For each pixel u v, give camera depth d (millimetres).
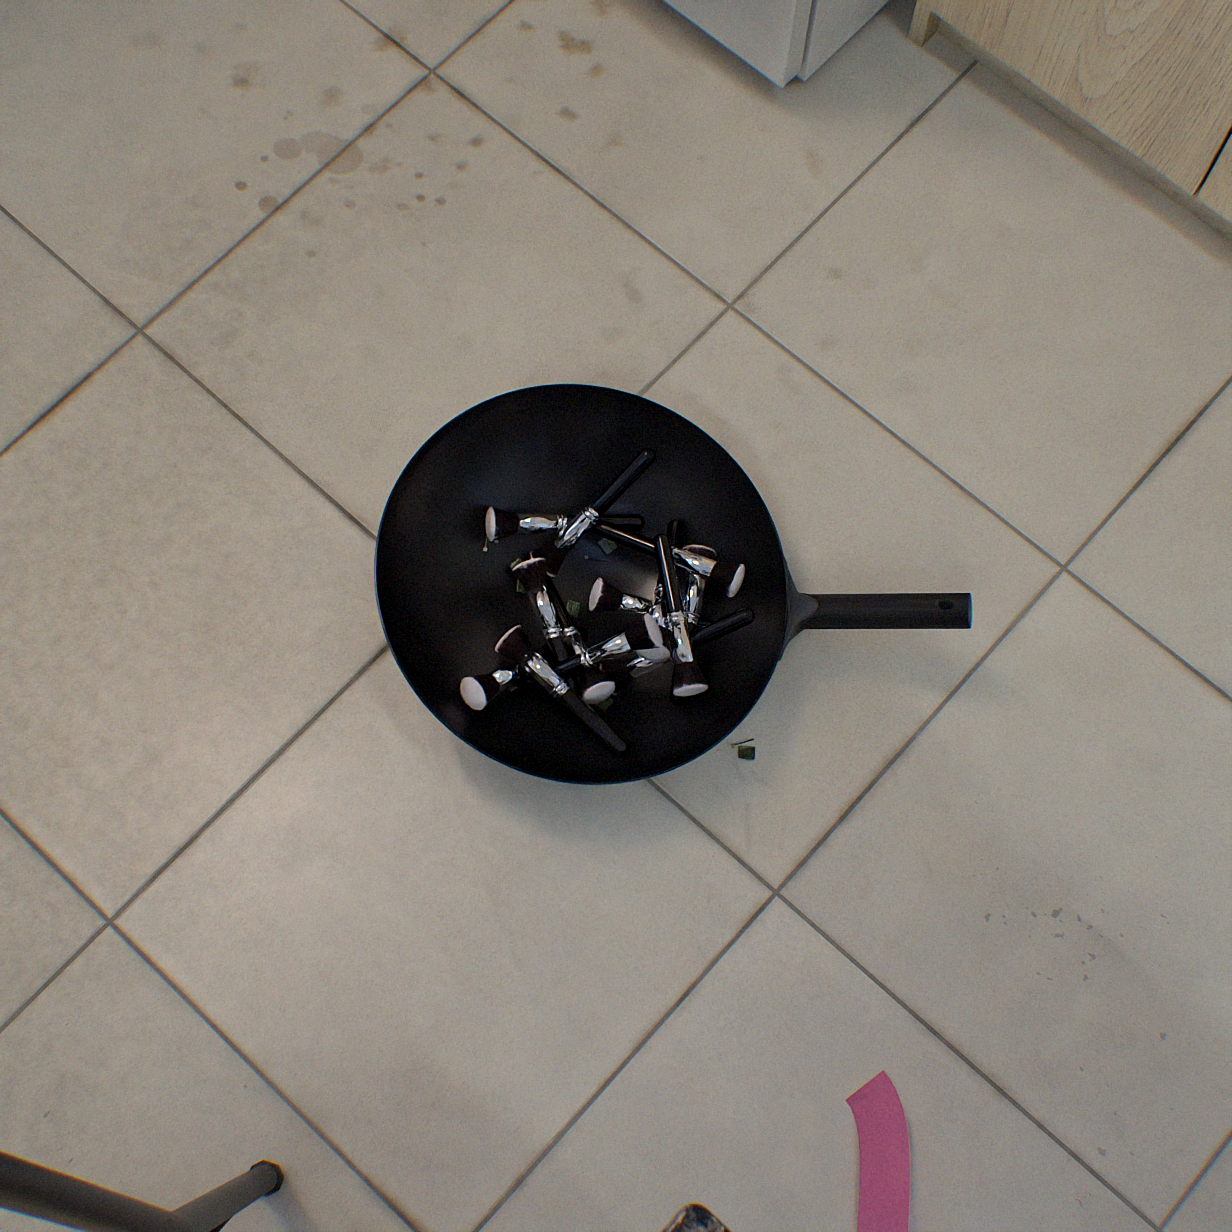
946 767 1540
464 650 1531
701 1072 1453
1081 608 1589
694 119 1770
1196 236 1719
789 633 1502
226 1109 1446
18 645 1585
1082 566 1603
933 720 1554
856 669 1571
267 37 1809
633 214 1733
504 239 1725
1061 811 1525
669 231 1726
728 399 1663
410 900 1504
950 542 1612
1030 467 1637
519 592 1572
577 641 1527
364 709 1562
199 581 1605
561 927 1495
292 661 1578
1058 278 1705
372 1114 1444
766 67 1713
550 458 1579
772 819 1525
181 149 1763
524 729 1506
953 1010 1468
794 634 1508
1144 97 1588
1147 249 1715
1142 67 1561
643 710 1539
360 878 1510
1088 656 1573
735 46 1725
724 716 1496
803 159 1753
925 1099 1444
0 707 1566
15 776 1544
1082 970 1479
